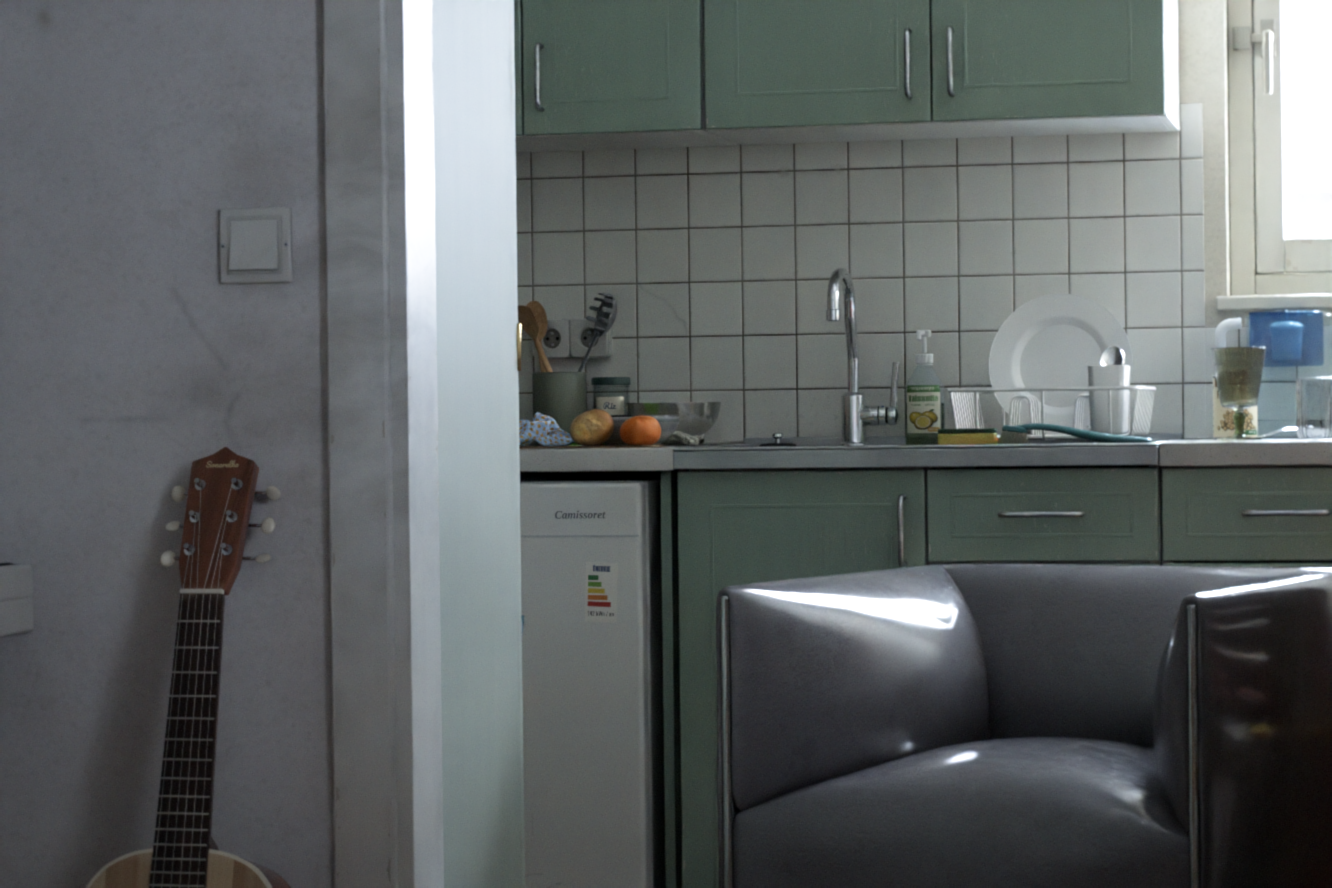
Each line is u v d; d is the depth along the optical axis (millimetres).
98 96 3493
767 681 4247
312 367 3439
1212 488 5116
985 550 5201
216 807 3469
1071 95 5411
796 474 5272
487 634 3872
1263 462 5078
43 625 3514
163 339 3478
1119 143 5713
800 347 5849
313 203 3437
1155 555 5138
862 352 5823
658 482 5442
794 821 4196
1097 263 5724
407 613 3413
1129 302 5712
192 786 3310
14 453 3520
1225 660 3955
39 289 3511
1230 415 5379
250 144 3453
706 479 5307
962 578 4750
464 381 3789
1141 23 5383
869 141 5817
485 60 3890
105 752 3498
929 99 5467
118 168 3488
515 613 3994
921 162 5795
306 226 3439
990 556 5199
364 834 3414
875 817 4147
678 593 5387
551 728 5353
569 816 5347
